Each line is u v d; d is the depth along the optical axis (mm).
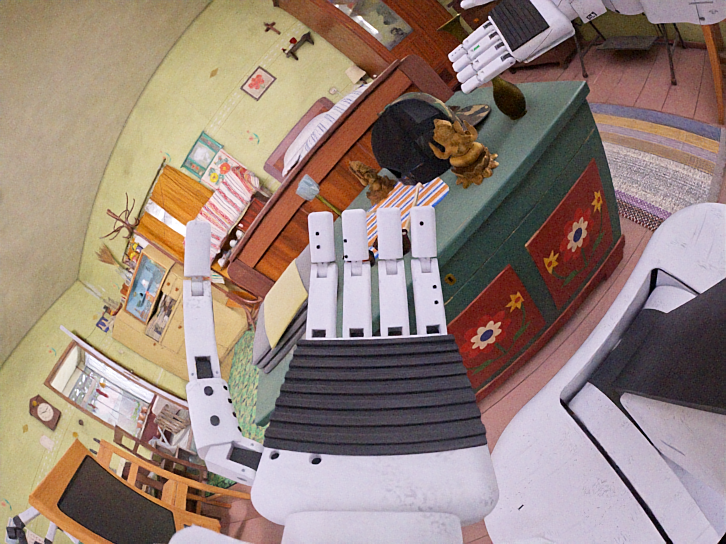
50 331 1695
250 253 834
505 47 206
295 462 67
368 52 1739
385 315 138
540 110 301
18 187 779
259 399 485
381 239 150
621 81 602
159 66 1714
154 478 1047
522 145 302
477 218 317
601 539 74
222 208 2171
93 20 577
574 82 259
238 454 75
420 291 143
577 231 376
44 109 696
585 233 383
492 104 422
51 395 1289
